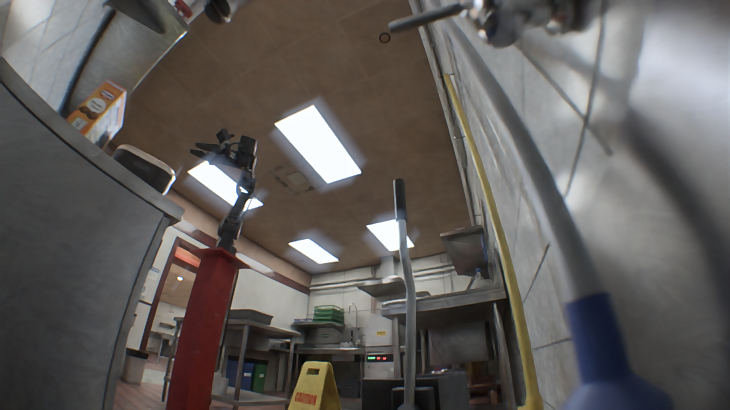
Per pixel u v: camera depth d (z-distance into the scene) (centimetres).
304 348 470.1
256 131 274.3
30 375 14.8
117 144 264.1
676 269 9.6
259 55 201.7
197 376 60.4
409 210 415.4
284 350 422.1
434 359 176.5
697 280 7.9
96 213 34.8
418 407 43.2
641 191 12.3
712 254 6.9
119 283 36.6
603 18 11.5
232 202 386.7
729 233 5.8
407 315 53.5
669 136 8.8
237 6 16.5
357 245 517.0
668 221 10.1
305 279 633.1
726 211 5.9
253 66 210.1
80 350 25.3
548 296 43.4
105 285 33.7
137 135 257.5
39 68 30.5
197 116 248.4
